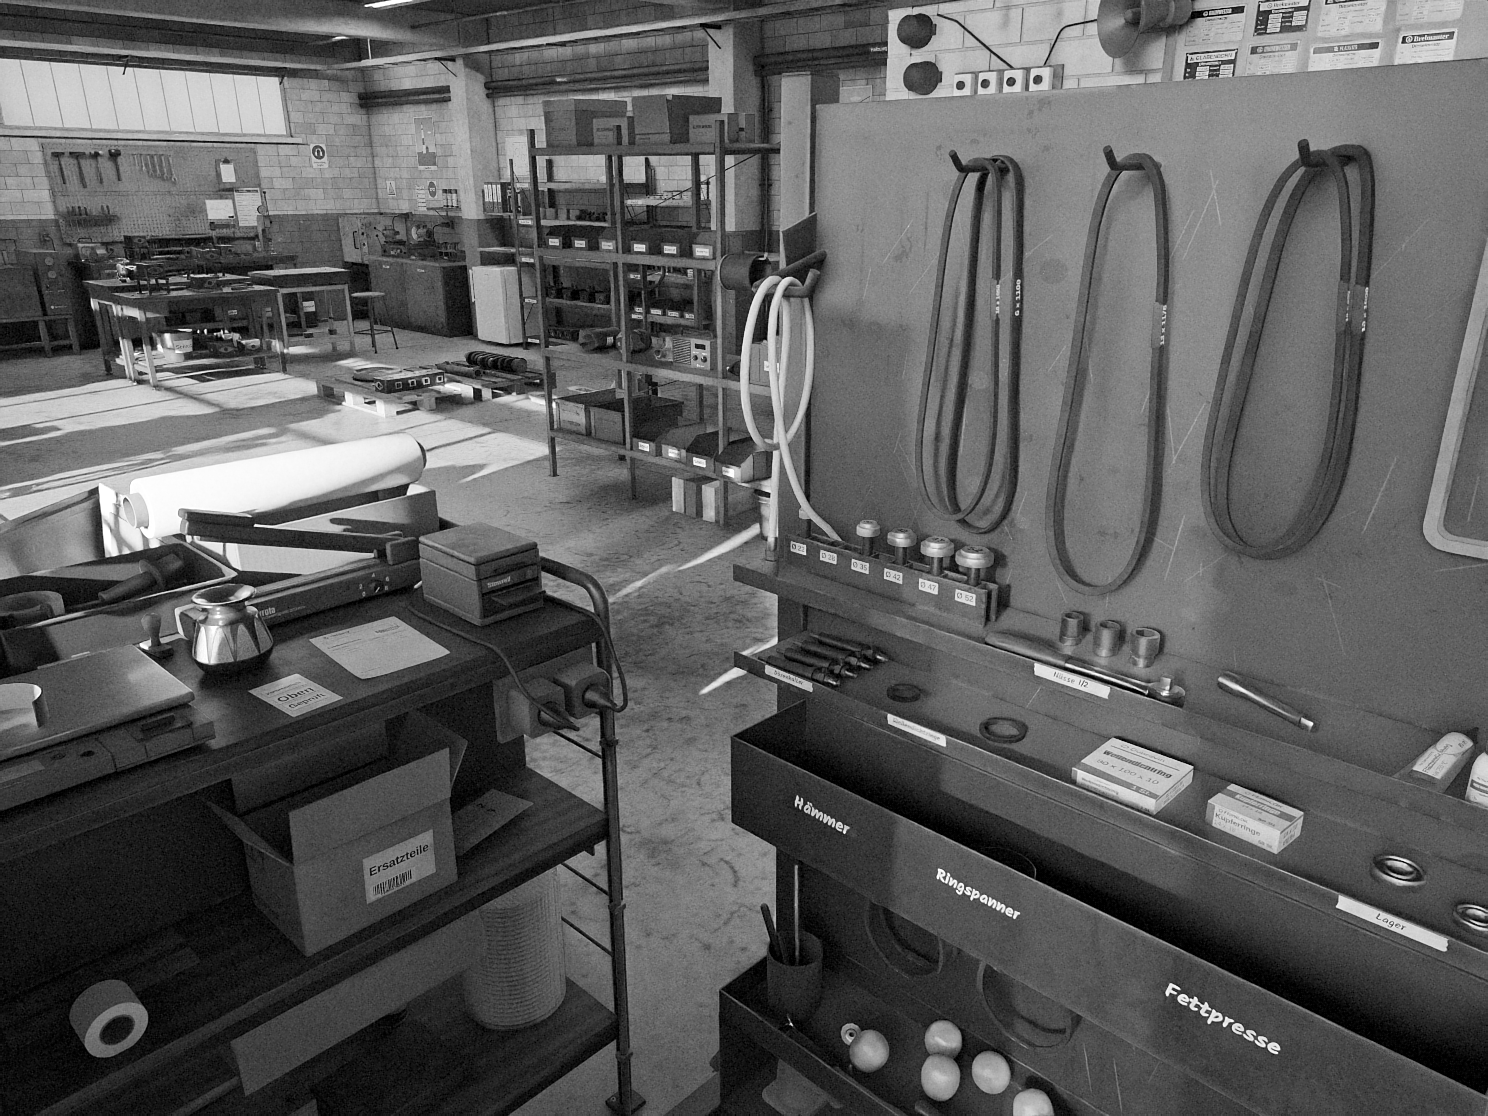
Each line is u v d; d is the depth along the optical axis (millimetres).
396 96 13285
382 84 13598
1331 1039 1209
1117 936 1370
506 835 1963
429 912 1775
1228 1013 1288
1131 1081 1649
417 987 1824
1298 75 1177
